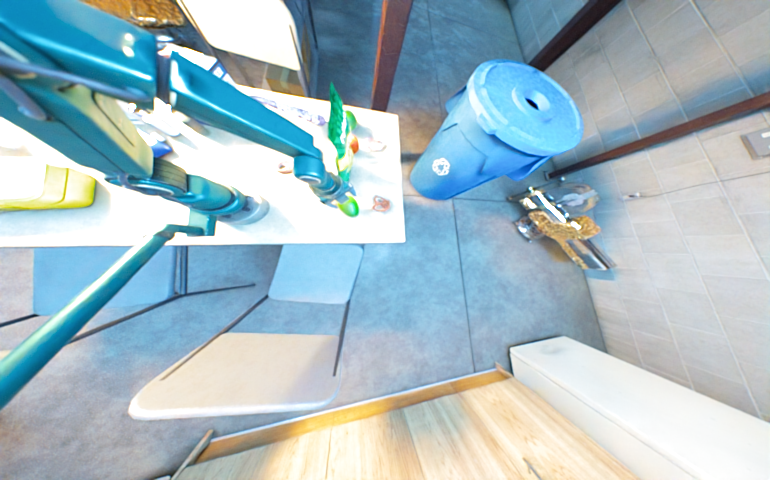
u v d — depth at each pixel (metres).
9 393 0.130
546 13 2.094
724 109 1.006
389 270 1.232
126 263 0.215
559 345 1.302
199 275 0.956
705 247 1.134
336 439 0.782
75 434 0.731
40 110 0.105
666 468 0.642
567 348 1.263
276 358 0.381
